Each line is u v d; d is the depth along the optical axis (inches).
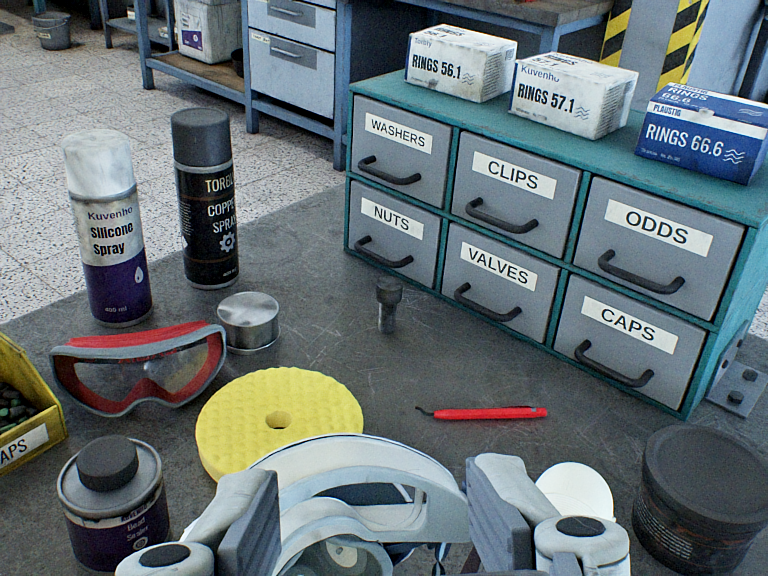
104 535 20.22
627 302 28.16
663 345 27.80
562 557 4.50
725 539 21.30
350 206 36.64
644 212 26.27
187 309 32.97
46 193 112.44
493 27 126.02
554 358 31.62
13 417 25.65
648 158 28.00
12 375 26.61
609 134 30.06
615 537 4.69
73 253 97.84
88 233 28.94
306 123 127.83
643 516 23.02
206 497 23.94
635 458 26.76
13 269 93.54
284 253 37.82
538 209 29.26
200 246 33.10
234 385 27.36
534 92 30.35
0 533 22.25
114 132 28.94
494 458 6.48
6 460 23.97
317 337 31.80
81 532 20.27
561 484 20.55
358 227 36.83
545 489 20.63
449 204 32.37
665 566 22.70
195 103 152.11
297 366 30.01
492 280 32.27
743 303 28.32
